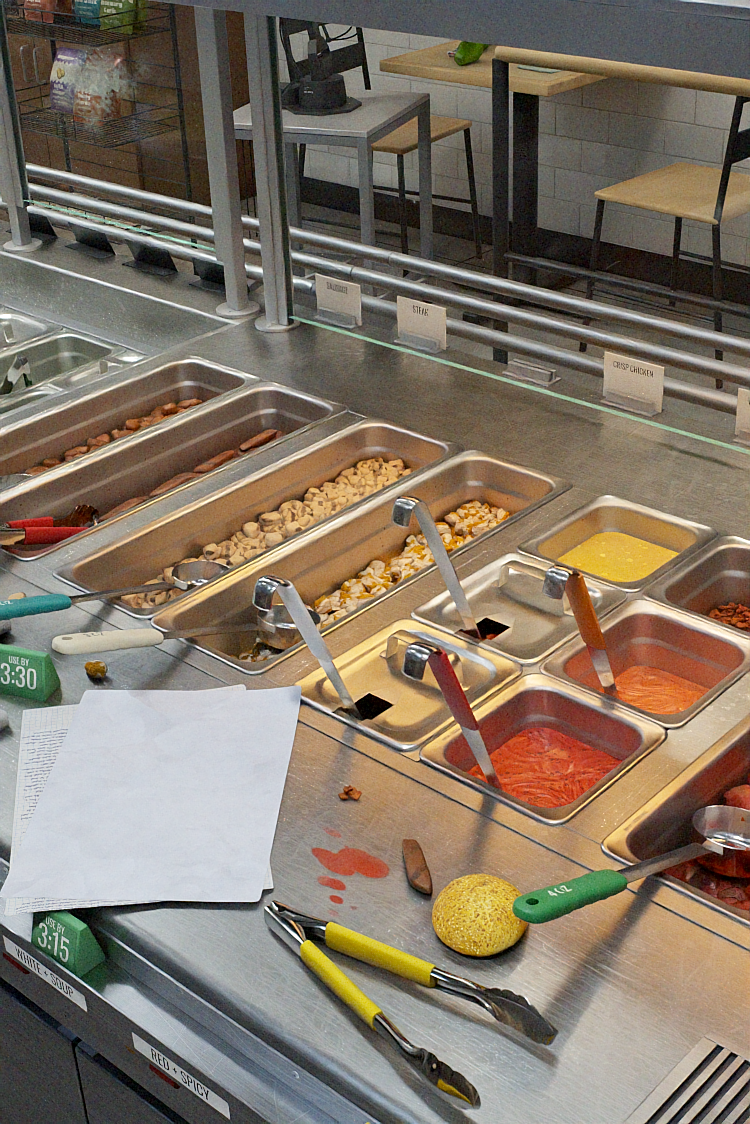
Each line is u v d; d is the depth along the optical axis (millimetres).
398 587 1629
